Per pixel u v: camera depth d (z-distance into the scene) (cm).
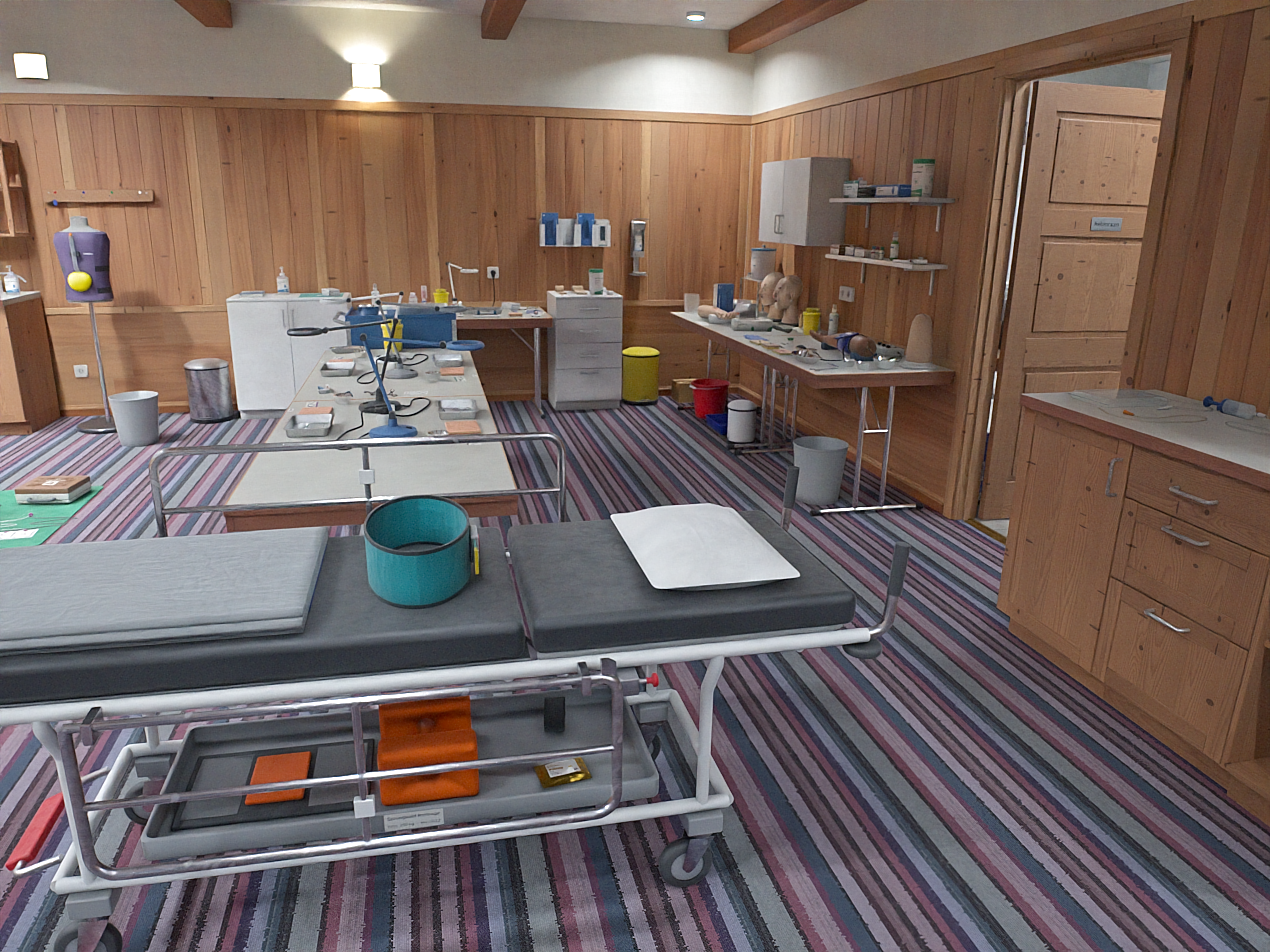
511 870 203.4
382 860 205.6
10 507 436.5
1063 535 284.8
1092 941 184.2
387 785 185.9
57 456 528.6
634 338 709.9
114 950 170.5
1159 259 308.2
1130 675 258.9
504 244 665.9
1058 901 195.4
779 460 544.8
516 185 655.7
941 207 438.7
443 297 631.0
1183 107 293.7
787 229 563.0
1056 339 421.8
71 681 150.2
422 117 627.8
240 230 621.3
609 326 653.4
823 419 586.0
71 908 163.9
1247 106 270.0
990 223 401.5
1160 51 306.7
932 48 437.6
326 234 635.2
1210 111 283.6
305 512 226.2
